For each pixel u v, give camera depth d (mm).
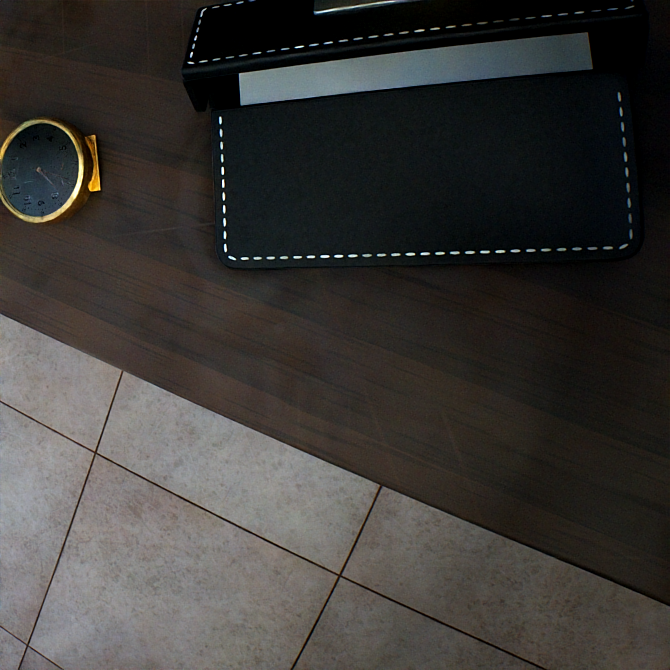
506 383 147
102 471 814
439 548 601
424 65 154
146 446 784
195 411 753
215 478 736
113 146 208
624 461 130
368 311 166
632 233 123
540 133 135
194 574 742
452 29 133
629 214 124
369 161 156
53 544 847
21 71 228
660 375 127
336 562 657
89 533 820
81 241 213
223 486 730
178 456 762
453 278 155
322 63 168
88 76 214
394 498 630
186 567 748
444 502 152
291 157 166
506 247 138
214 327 189
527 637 546
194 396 191
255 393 181
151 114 201
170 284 196
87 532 821
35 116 224
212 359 189
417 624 605
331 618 654
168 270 197
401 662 609
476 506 148
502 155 139
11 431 889
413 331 160
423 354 158
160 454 774
